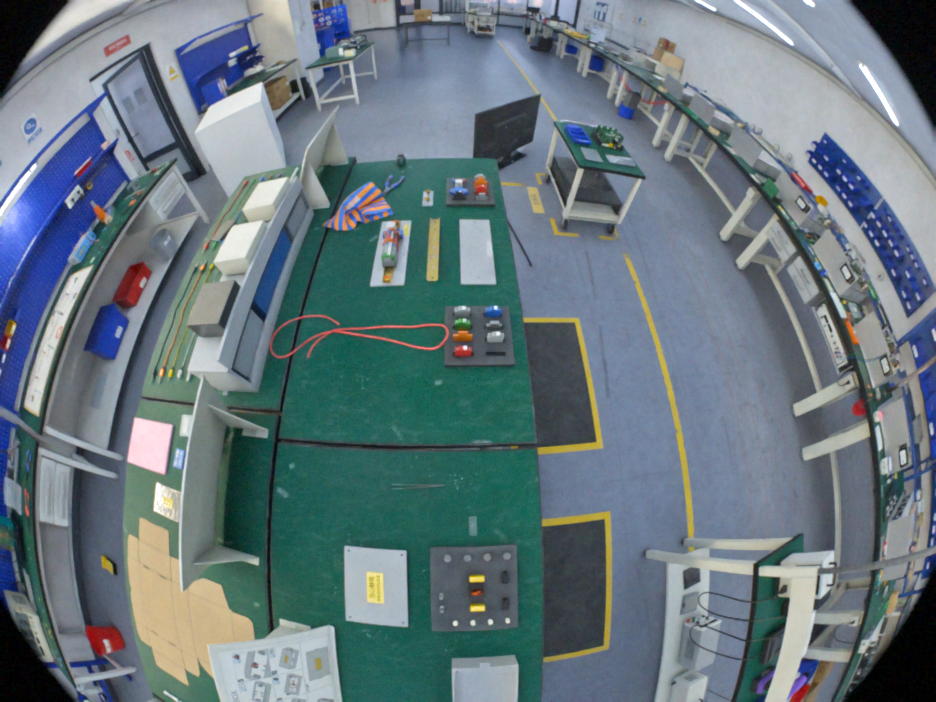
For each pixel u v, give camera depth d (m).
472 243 1.058
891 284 1.129
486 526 0.672
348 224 1.108
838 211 1.843
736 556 1.141
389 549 0.641
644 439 1.517
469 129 2.976
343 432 0.769
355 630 0.535
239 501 0.663
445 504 0.696
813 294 1.242
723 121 1.986
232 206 1.224
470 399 0.817
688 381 1.672
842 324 0.988
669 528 1.283
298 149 2.874
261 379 0.827
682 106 2.271
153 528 0.574
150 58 1.154
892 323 1.174
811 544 1.028
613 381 1.673
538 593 0.592
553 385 1.652
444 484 0.718
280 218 0.894
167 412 0.758
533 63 4.846
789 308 1.762
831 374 1.679
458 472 0.732
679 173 2.868
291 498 0.682
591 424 1.554
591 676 0.918
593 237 2.198
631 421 1.566
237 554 0.565
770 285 2.122
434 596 0.578
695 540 1.130
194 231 2.299
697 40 3.202
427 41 6.061
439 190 1.212
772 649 0.313
